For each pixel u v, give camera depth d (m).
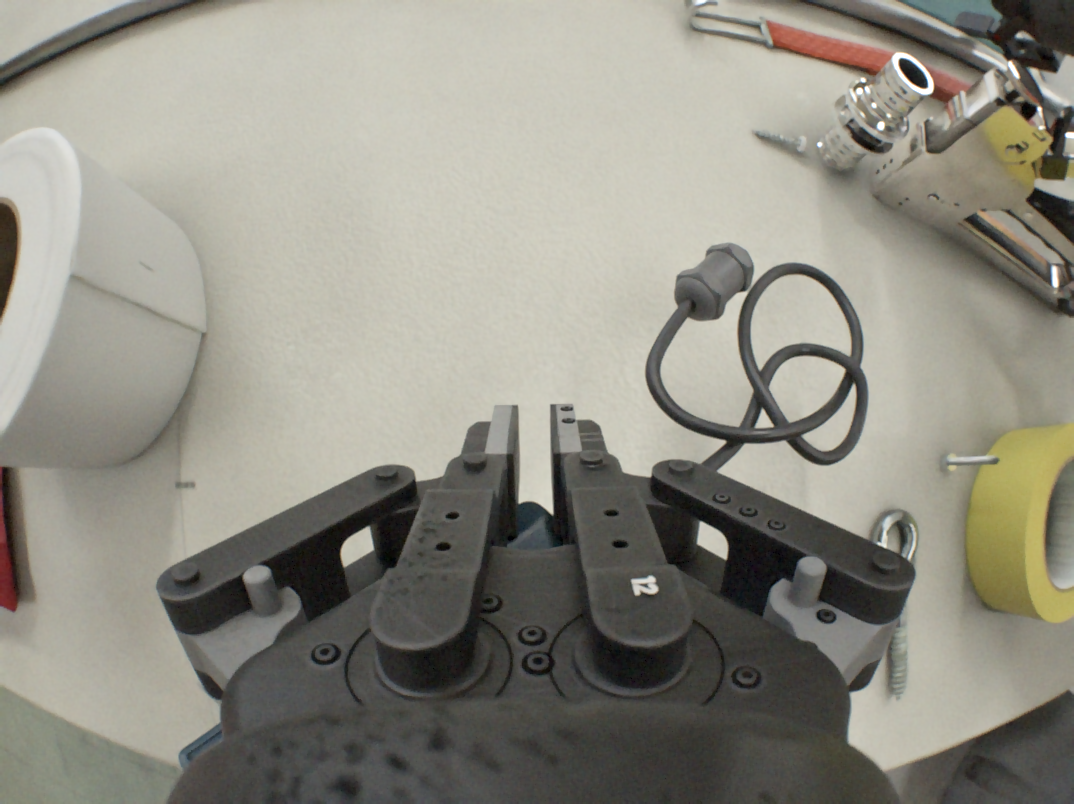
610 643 0.057
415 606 0.062
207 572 0.076
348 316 0.247
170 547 0.231
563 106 0.264
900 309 0.258
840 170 0.263
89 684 0.218
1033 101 0.138
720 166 0.263
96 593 0.225
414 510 0.109
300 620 0.080
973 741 0.350
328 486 0.238
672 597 0.062
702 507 0.099
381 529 0.109
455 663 0.058
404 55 0.266
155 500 0.234
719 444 0.246
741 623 0.068
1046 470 0.200
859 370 0.183
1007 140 0.167
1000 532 0.215
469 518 0.086
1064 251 0.211
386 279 0.250
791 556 0.083
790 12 0.282
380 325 0.247
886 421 0.250
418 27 0.269
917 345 0.256
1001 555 0.213
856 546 0.080
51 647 0.219
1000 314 0.262
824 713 0.051
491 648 0.066
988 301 0.262
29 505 0.229
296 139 0.258
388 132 0.259
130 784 0.849
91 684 0.218
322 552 0.092
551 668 0.062
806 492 0.245
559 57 0.268
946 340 0.257
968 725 0.230
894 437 0.249
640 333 0.251
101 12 0.248
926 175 0.224
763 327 0.253
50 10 0.275
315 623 0.069
